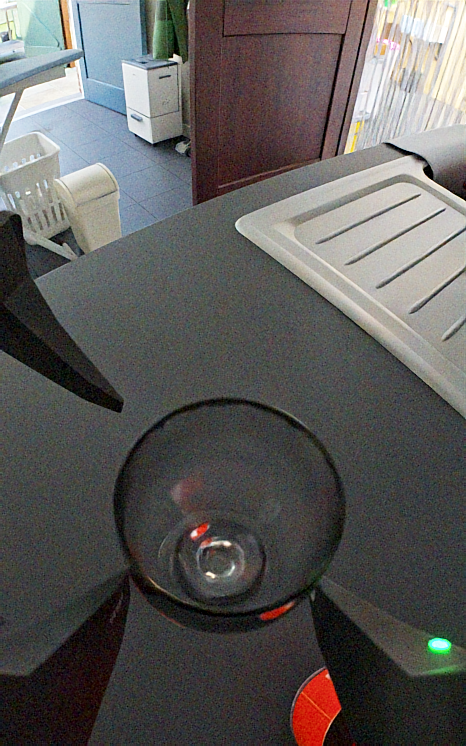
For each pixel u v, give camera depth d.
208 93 1.280
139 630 0.228
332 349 0.369
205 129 1.399
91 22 2.334
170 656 0.220
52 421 0.306
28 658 0.056
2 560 0.240
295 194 0.518
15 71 0.955
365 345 0.375
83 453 0.294
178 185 2.202
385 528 0.279
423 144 0.666
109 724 0.190
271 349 0.364
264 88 1.415
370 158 0.612
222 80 1.280
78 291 0.388
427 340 0.391
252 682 0.215
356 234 0.483
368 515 0.284
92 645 0.076
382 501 0.291
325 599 0.095
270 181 0.533
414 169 0.603
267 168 1.781
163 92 2.181
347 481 0.299
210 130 1.417
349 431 0.323
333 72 1.539
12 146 1.644
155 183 2.205
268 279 0.415
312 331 0.380
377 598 0.250
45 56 1.056
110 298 0.385
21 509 0.263
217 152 1.522
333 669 0.086
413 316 0.409
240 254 0.435
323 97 1.629
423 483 0.301
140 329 0.366
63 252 1.671
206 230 0.456
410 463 0.310
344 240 0.473
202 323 0.375
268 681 0.216
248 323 0.379
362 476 0.302
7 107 3.059
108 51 2.449
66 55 1.043
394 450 0.316
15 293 0.127
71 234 1.895
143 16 2.019
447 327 0.405
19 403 0.312
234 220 0.472
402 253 0.470
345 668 0.080
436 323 0.407
